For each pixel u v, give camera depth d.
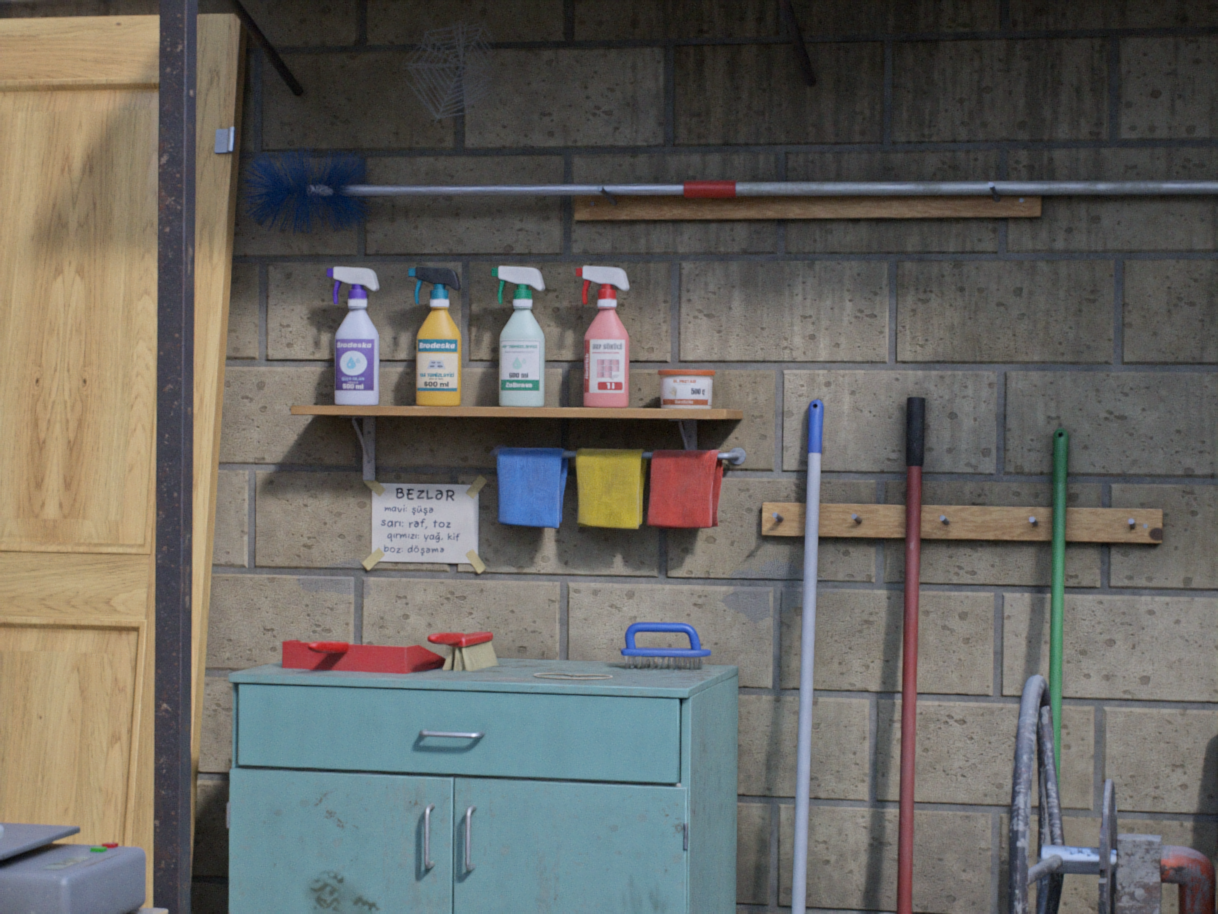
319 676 4.755
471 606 5.184
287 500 5.266
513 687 4.673
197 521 5.101
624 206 5.087
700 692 4.709
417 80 5.197
